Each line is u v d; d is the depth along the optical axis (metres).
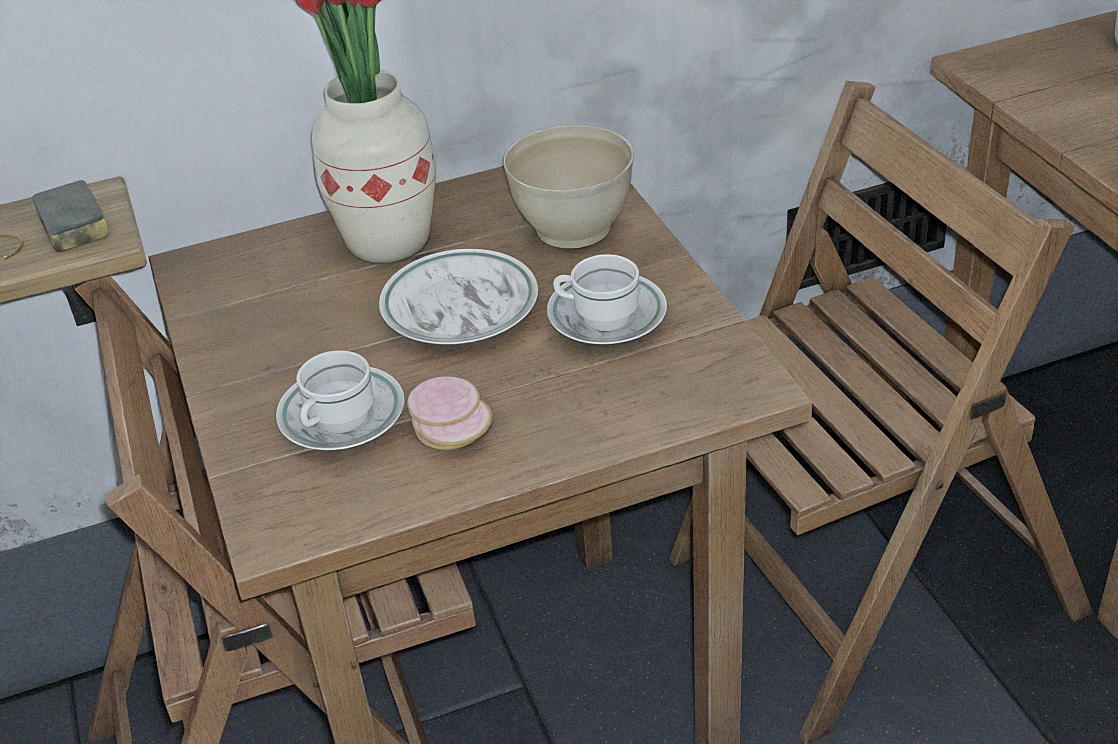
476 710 2.129
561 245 1.758
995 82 2.019
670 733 2.074
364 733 1.637
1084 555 2.288
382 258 1.754
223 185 1.824
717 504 1.628
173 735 2.131
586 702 2.127
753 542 2.154
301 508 1.431
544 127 1.950
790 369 1.972
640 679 2.154
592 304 1.584
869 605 1.910
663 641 2.209
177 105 1.738
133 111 1.722
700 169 2.091
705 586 1.726
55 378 1.900
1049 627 2.179
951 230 2.358
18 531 2.025
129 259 1.630
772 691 2.120
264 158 1.823
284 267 1.773
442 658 2.212
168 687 1.606
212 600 1.498
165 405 1.686
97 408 1.952
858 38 2.056
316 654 1.531
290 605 1.691
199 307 1.717
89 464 2.002
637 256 1.739
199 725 1.604
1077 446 2.488
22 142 1.695
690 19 1.934
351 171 1.658
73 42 1.647
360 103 1.631
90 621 2.175
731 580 1.720
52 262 1.616
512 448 1.480
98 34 1.652
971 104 2.029
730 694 1.862
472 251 1.738
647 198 2.087
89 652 2.211
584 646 2.212
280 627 1.557
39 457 1.965
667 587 2.295
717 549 1.676
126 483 1.388
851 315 2.059
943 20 2.093
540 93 1.916
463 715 2.124
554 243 1.760
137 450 1.468
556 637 2.230
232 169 1.815
